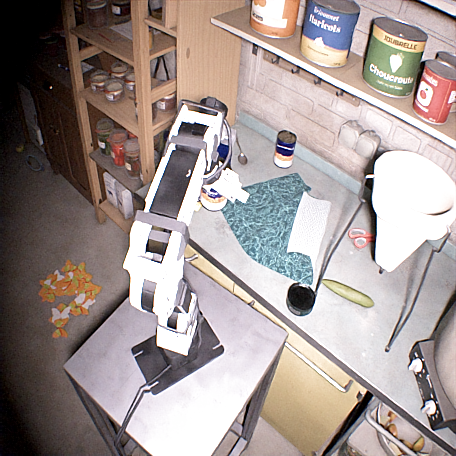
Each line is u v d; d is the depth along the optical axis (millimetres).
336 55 1047
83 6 1667
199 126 662
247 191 1405
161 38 1579
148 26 1323
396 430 1252
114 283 2173
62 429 1627
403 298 1159
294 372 1279
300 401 1349
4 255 2216
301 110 1480
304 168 1524
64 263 2226
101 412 1102
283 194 1404
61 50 2145
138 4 1237
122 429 817
